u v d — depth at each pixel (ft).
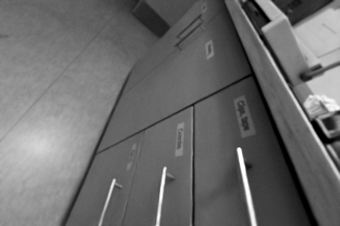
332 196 0.465
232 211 0.692
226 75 1.213
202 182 0.875
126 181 1.449
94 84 3.510
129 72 4.493
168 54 2.554
